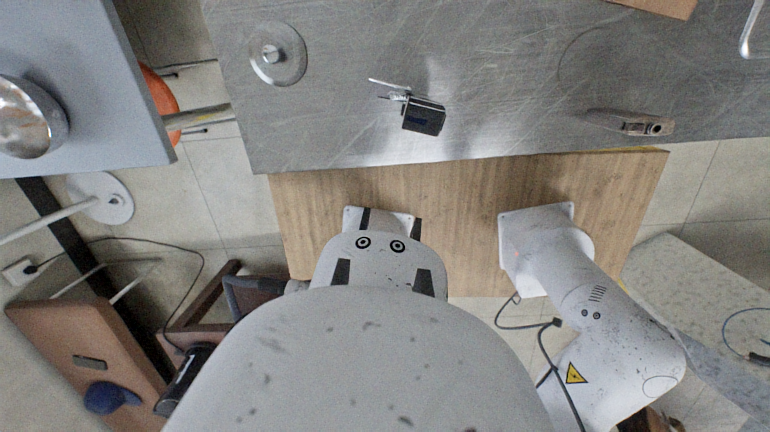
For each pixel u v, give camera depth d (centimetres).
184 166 136.6
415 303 5.8
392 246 14.4
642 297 127.5
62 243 148.9
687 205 135.5
